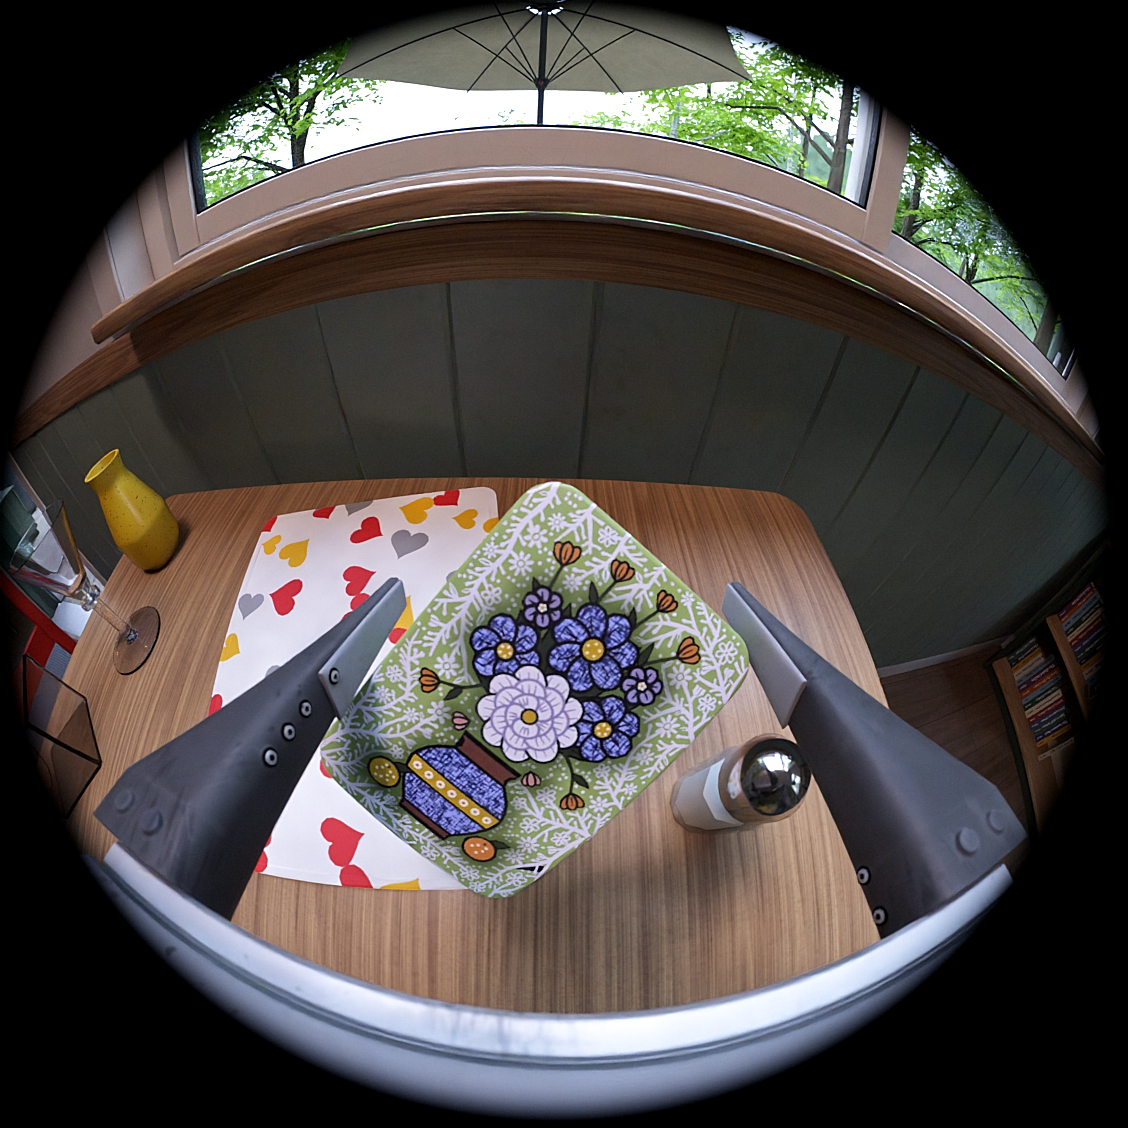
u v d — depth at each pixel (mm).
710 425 330
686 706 83
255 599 227
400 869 136
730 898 130
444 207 155
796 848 142
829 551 468
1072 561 512
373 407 309
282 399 290
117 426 262
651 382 299
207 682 184
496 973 107
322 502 294
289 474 359
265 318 227
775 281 218
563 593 85
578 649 85
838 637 226
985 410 259
